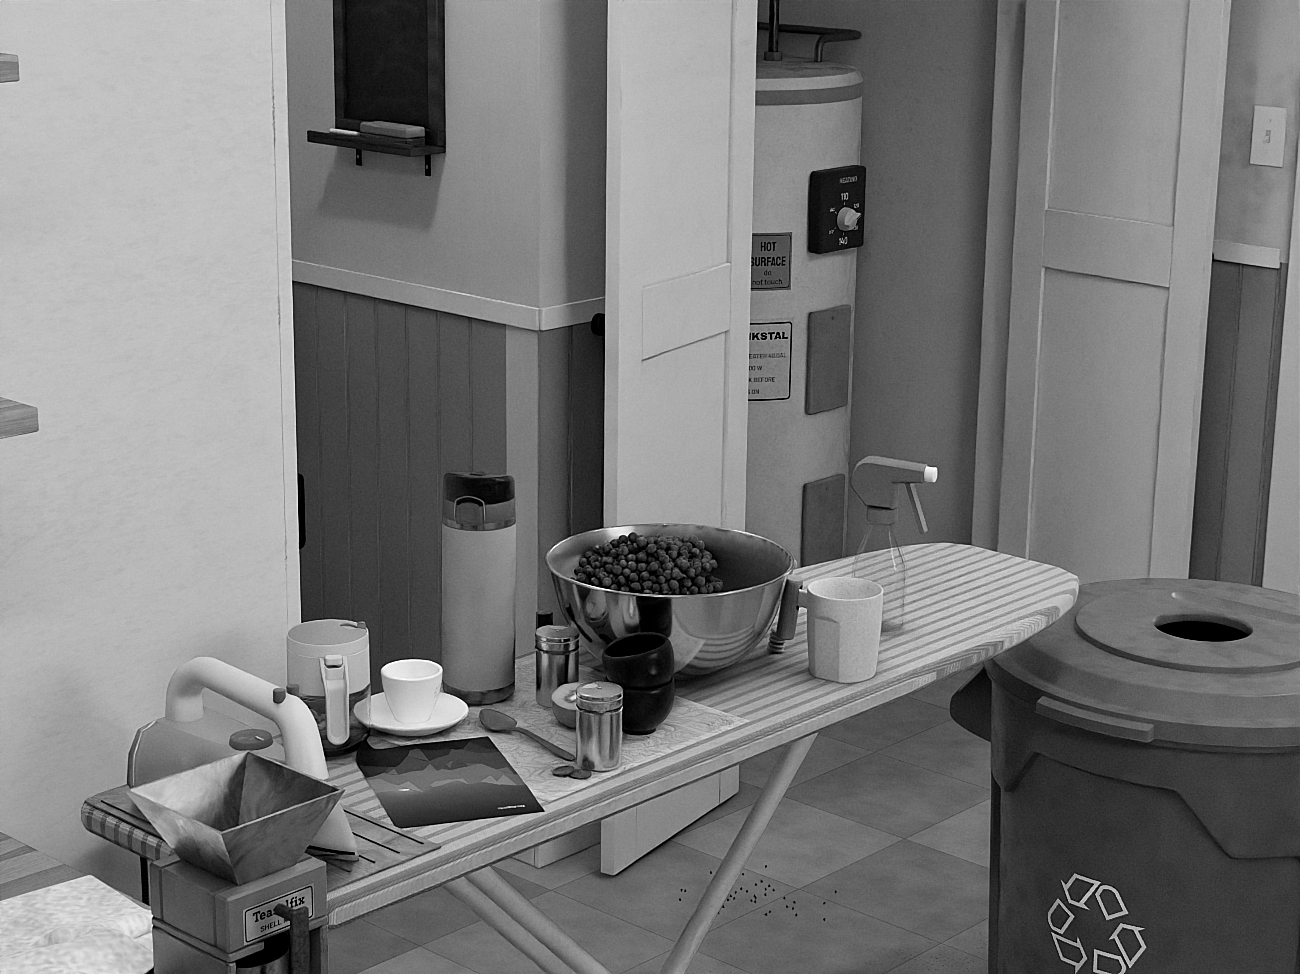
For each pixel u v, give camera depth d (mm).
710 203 4246
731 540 2858
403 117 4209
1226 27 4632
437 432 4320
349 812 2369
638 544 2747
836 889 4265
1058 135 4937
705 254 4257
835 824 4542
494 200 4109
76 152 2349
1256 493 4884
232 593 2595
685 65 4102
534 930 2583
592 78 4072
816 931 4103
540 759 2518
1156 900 3164
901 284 5392
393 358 4362
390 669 2607
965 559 3222
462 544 2615
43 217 2335
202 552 2555
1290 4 4638
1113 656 3219
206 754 2331
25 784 2445
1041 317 5046
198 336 2498
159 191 2428
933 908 4195
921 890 4265
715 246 4284
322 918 1945
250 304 2539
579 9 4020
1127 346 4910
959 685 5282
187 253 2468
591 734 2474
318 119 4380
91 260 2385
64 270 2364
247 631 2620
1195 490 4979
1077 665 3182
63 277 2365
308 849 2270
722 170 4265
